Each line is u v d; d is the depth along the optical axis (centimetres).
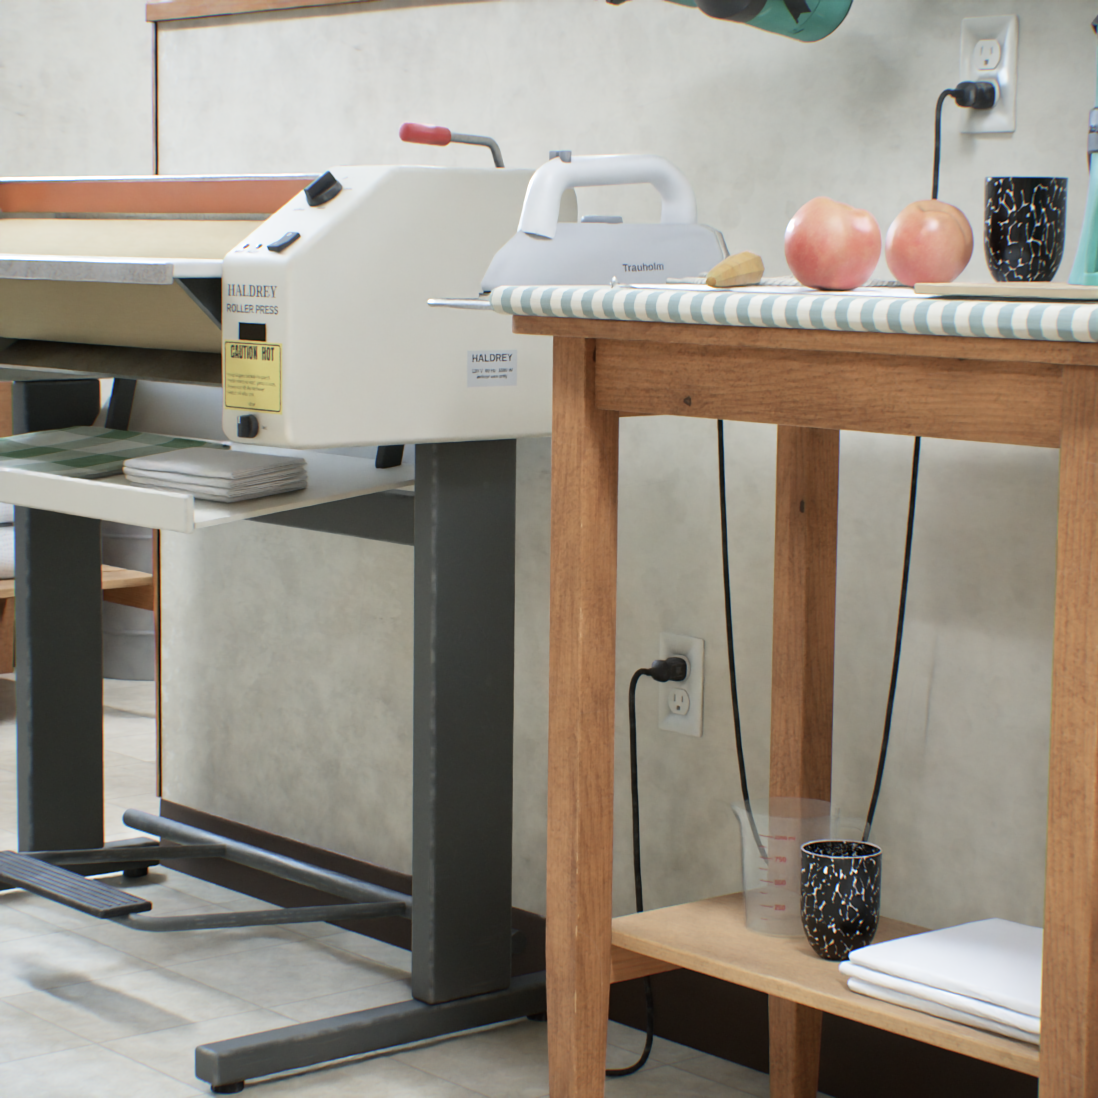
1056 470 263.6
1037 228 237.4
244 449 341.4
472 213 293.4
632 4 305.4
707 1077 298.5
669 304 230.7
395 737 349.3
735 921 257.7
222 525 376.9
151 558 551.8
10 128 558.5
